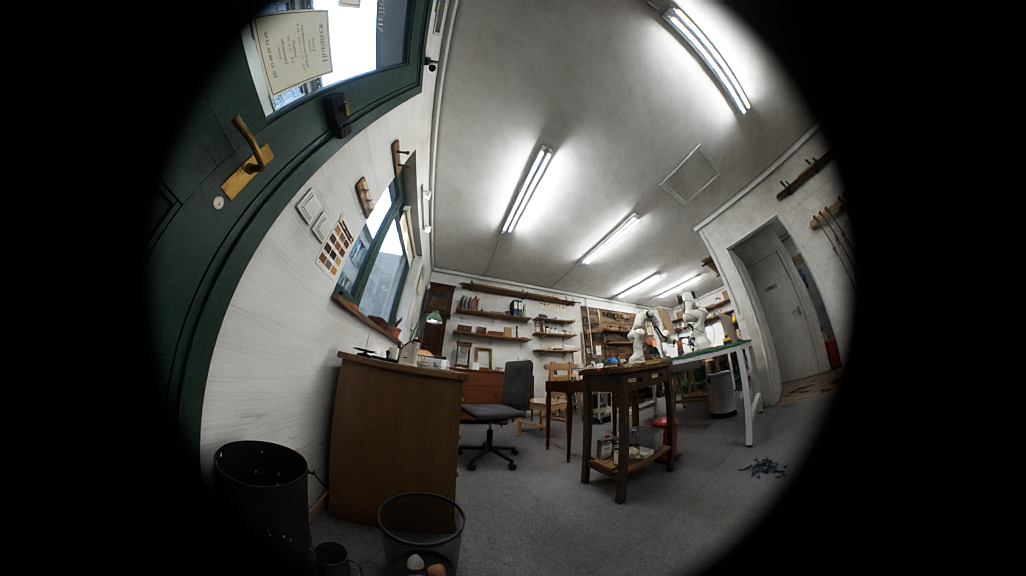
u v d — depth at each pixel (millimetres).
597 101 1049
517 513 558
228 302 171
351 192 595
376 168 726
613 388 874
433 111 1169
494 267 3482
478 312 3276
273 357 303
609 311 4390
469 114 1260
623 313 4519
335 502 328
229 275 172
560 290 4179
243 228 196
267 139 182
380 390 620
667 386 910
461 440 1586
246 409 180
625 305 4704
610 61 747
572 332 3840
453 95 1108
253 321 244
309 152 320
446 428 629
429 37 555
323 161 379
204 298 119
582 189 1874
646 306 4941
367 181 688
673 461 654
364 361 633
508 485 825
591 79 905
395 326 1731
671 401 849
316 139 326
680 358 1215
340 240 603
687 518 240
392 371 669
